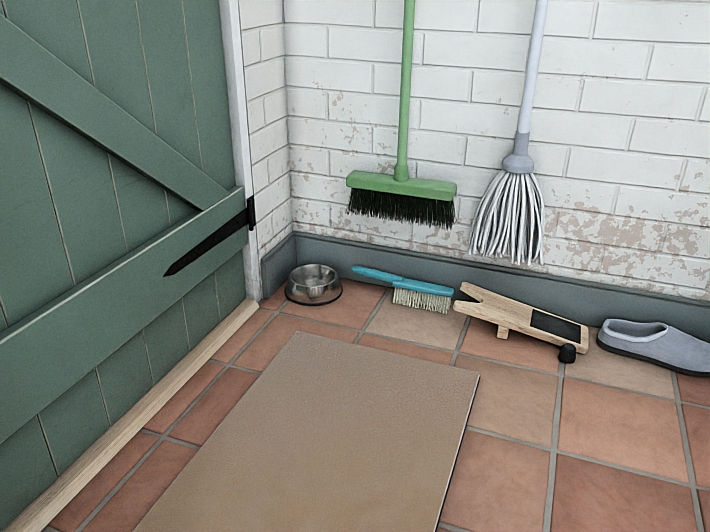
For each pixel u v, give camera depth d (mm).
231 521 928
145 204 1081
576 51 1210
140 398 1170
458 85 1324
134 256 1046
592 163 1297
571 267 1421
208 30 1169
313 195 1590
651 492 1008
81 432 1026
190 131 1171
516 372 1295
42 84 805
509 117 1316
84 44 885
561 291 1442
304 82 1453
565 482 1025
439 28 1285
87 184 939
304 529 917
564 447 1098
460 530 940
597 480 1030
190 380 1259
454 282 1538
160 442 1103
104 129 927
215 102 1235
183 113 1140
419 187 1374
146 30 1004
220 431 1103
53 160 868
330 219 1605
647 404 1205
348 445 1075
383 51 1350
